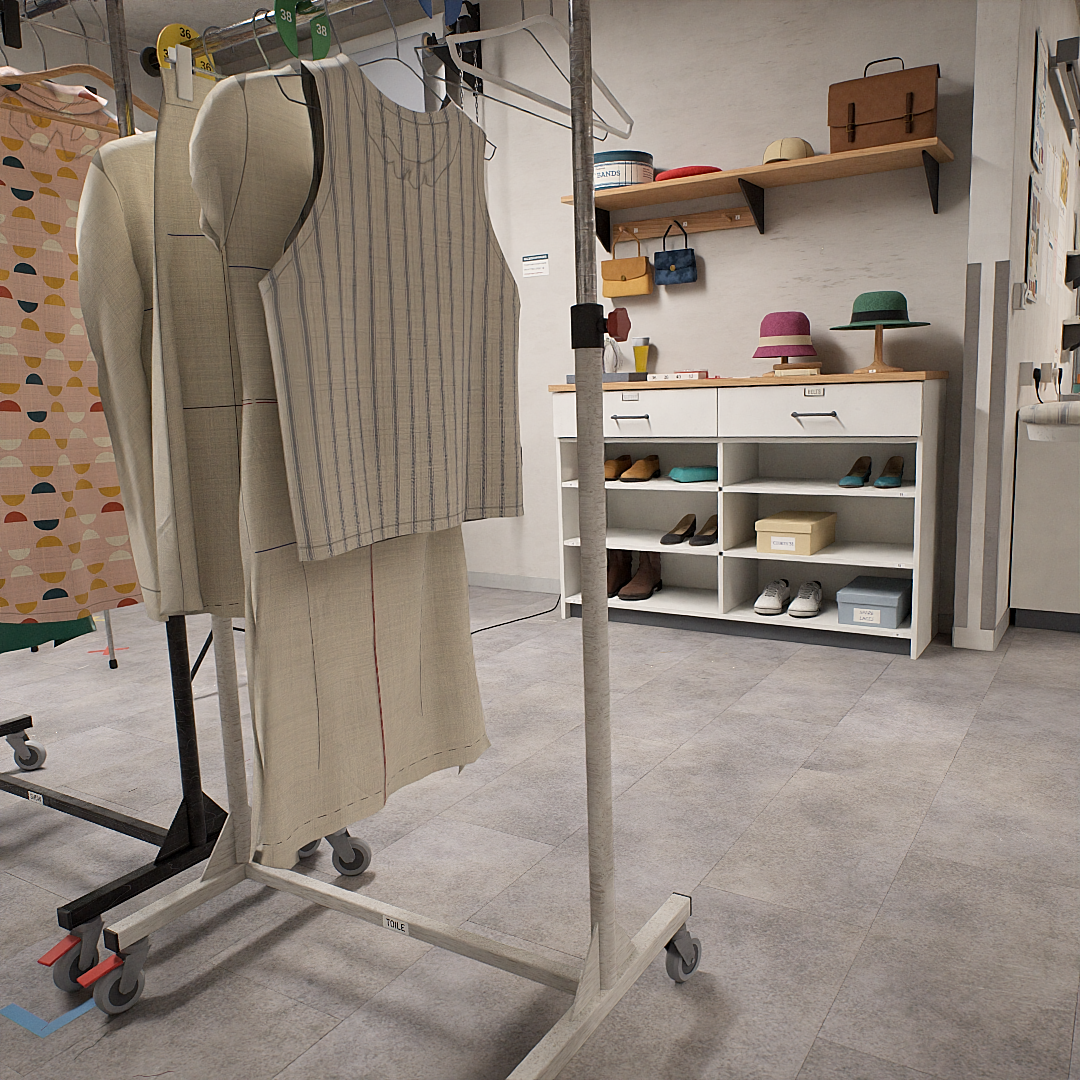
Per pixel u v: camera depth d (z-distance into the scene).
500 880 1.784
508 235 4.081
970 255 2.989
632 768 2.283
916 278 3.248
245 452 1.147
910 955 1.510
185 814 1.658
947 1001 1.396
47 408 1.585
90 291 1.234
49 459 1.586
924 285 3.238
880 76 3.059
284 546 1.197
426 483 1.270
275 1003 1.445
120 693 3.009
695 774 2.235
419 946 1.581
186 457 1.221
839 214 3.349
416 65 3.842
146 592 1.332
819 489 3.159
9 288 1.523
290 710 1.217
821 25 3.285
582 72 1.058
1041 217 3.665
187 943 1.613
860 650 3.199
